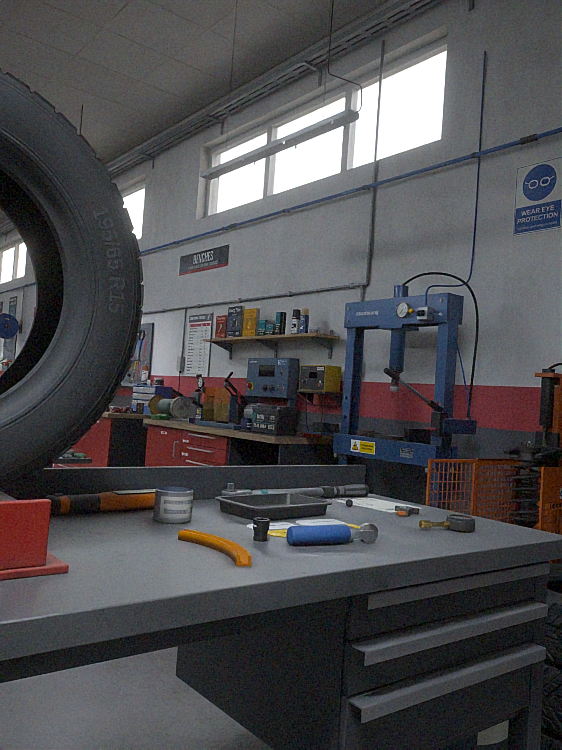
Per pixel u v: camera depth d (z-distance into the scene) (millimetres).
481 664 1289
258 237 5663
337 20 4940
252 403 5116
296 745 1177
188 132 6645
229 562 1022
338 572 1015
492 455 3704
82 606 773
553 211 3533
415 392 3339
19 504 868
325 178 5031
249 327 5384
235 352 5795
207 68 5798
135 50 5582
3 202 1069
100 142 7726
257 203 5716
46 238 1130
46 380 968
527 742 1432
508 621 1321
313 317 5009
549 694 1969
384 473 4321
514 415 3618
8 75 933
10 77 934
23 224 1090
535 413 3522
